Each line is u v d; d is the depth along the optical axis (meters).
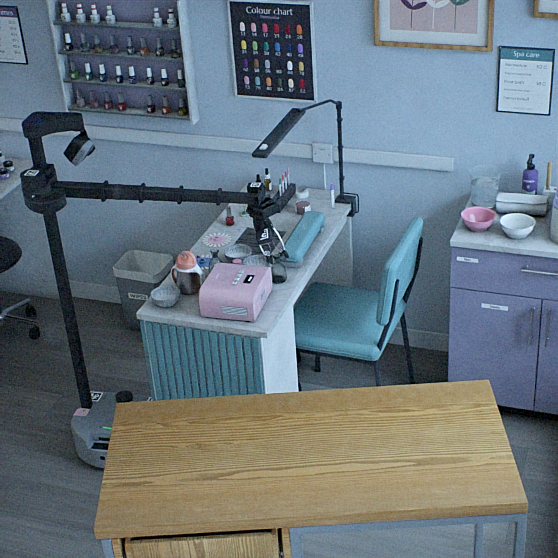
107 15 4.477
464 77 4.131
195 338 3.772
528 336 4.108
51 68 4.763
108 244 5.173
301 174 4.603
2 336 5.135
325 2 4.168
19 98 4.907
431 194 4.439
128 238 5.111
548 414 4.339
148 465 2.754
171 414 2.931
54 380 4.797
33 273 5.365
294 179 4.628
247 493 2.640
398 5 4.064
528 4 3.906
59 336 5.105
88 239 5.200
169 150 4.772
